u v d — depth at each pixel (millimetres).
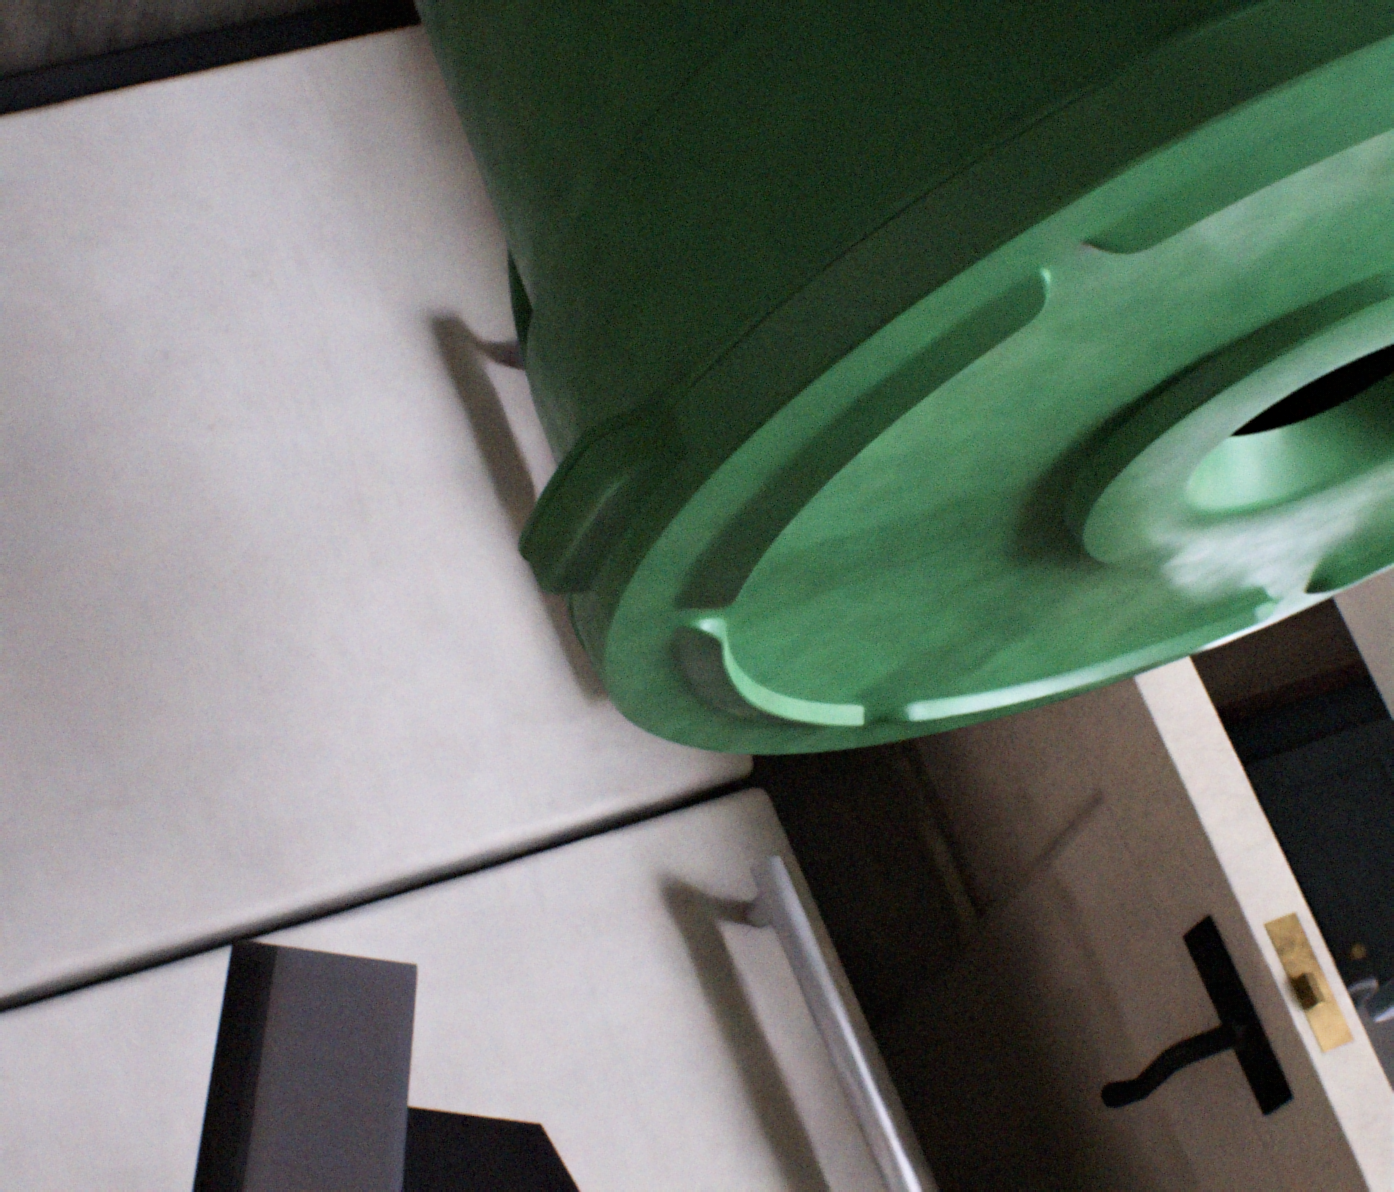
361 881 1966
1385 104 1013
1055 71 1026
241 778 1975
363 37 2252
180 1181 1849
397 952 1948
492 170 1313
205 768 1972
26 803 1932
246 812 1966
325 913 1982
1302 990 1817
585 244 1182
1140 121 992
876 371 1069
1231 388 1193
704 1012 1979
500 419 2135
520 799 2014
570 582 1184
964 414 1144
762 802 2054
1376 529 1535
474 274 2182
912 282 1027
